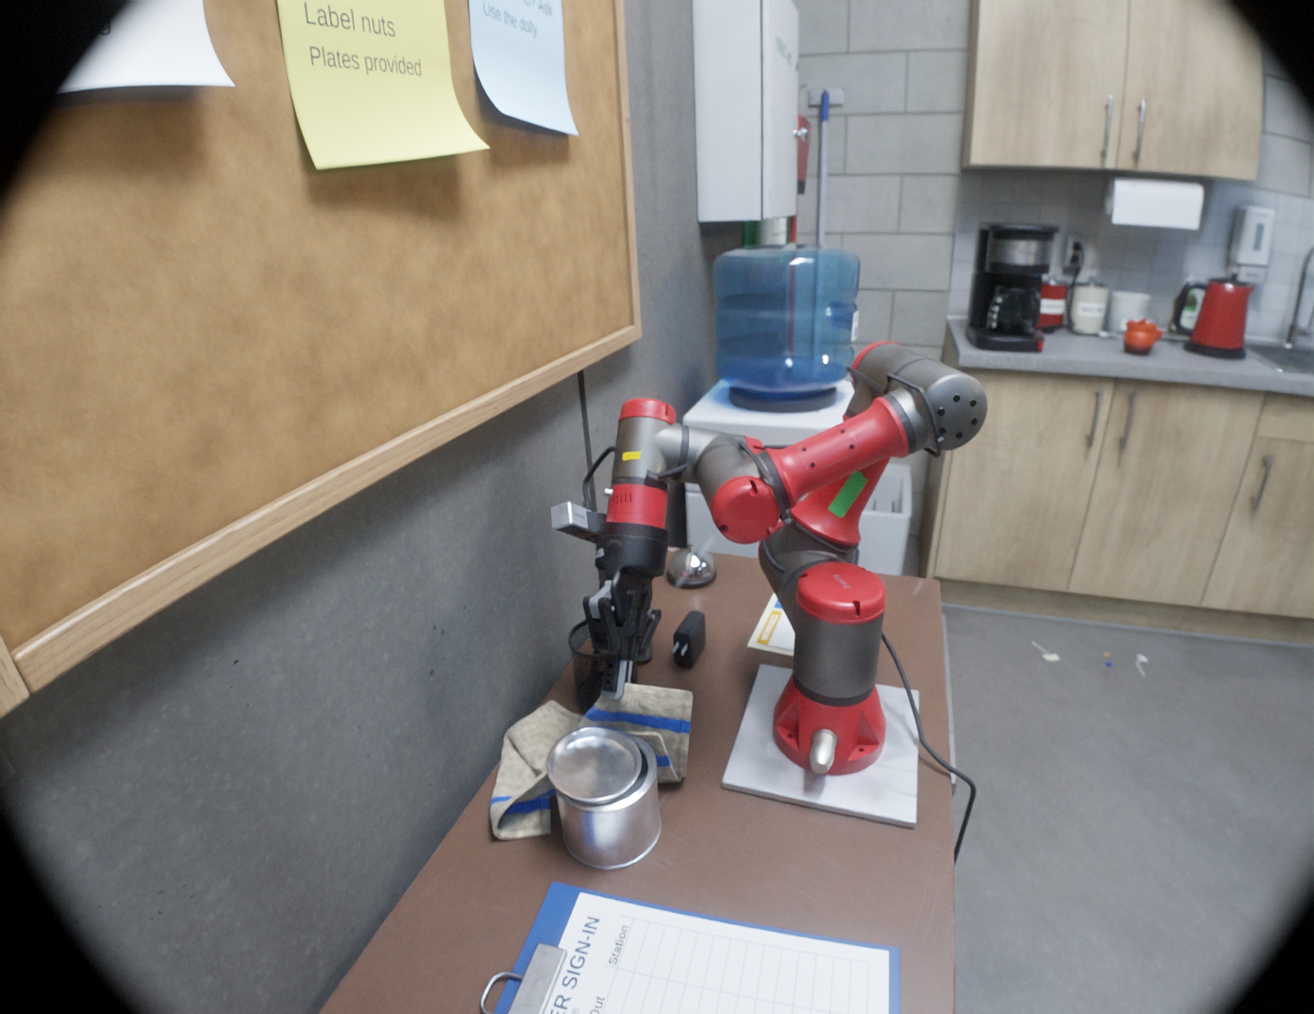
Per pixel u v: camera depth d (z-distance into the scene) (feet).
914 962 1.668
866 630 2.072
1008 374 5.975
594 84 2.607
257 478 1.347
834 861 1.982
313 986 1.625
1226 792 4.715
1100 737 5.425
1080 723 5.600
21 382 0.870
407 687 1.974
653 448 2.211
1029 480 6.316
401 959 1.712
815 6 6.686
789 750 2.311
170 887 1.219
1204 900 3.910
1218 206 6.212
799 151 6.018
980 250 6.058
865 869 1.949
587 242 2.719
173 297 1.114
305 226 1.383
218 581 1.326
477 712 2.365
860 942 1.726
